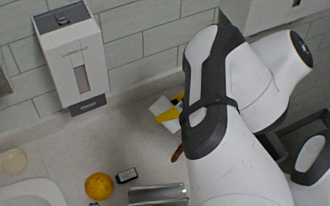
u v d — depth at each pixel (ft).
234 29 1.822
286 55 1.943
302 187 2.014
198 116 1.474
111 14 2.837
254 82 1.829
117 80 3.487
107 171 3.392
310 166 1.988
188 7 3.148
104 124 3.645
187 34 3.419
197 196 1.328
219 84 1.533
